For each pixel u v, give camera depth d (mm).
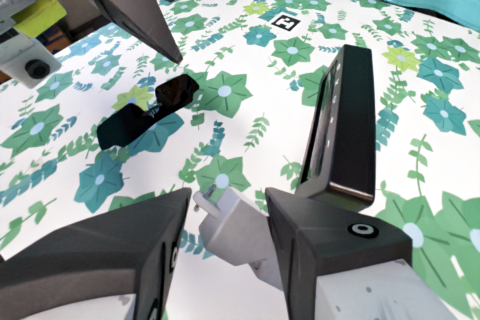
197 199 69
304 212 57
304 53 335
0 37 110
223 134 234
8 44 121
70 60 359
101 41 402
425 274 126
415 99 250
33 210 170
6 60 131
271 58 330
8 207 173
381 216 159
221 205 72
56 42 1134
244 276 135
